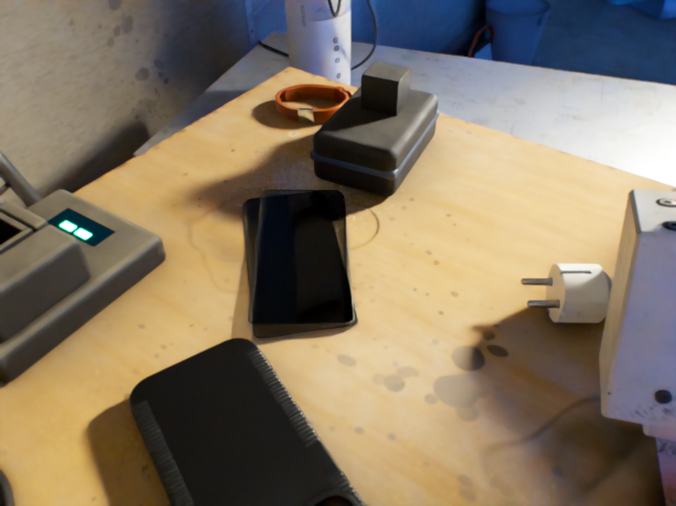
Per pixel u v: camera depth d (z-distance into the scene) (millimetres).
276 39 1117
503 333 368
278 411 315
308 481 286
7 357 334
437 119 564
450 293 394
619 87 957
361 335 368
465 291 395
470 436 316
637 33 2702
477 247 428
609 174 493
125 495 294
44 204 432
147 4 1201
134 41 1209
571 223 447
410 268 412
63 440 317
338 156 462
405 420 324
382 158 445
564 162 507
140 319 380
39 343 348
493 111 904
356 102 497
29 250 343
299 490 282
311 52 840
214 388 326
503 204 465
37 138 1115
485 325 373
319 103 590
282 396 322
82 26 1104
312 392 338
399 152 448
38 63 1062
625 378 235
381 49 1078
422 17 2188
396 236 438
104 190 485
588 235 436
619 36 2679
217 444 301
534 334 367
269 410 315
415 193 477
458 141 534
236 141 539
